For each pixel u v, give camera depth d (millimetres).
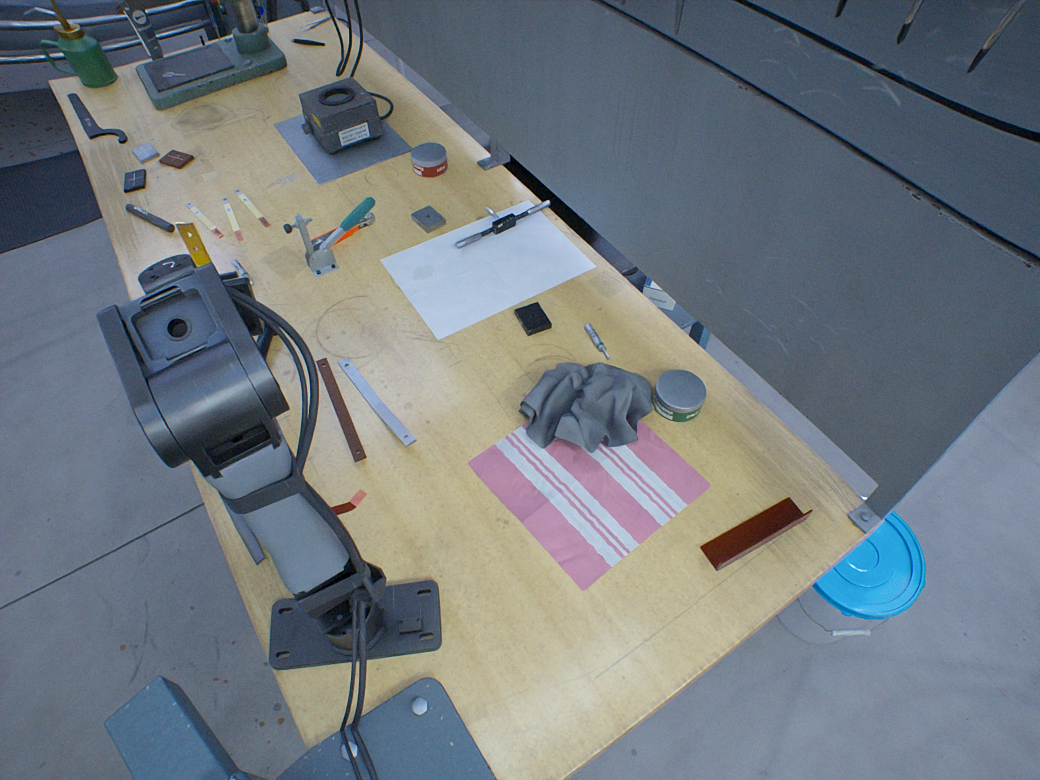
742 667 1476
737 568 749
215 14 2904
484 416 883
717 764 1352
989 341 555
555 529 779
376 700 666
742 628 706
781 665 1476
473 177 1215
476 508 799
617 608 722
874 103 550
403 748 627
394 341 968
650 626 710
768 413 881
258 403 425
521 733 646
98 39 2810
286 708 1431
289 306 1014
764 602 724
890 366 666
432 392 909
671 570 748
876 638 1504
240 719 1414
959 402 609
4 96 3091
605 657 691
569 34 871
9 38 2696
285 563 549
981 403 589
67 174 2709
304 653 685
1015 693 1434
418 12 1225
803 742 1372
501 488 814
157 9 2782
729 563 747
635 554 761
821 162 627
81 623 1544
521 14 944
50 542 1675
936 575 1595
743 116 685
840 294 682
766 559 755
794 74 606
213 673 1475
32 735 1409
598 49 835
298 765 616
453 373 929
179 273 654
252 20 1444
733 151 721
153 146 1307
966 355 581
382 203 1170
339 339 971
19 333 2144
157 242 1116
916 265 587
